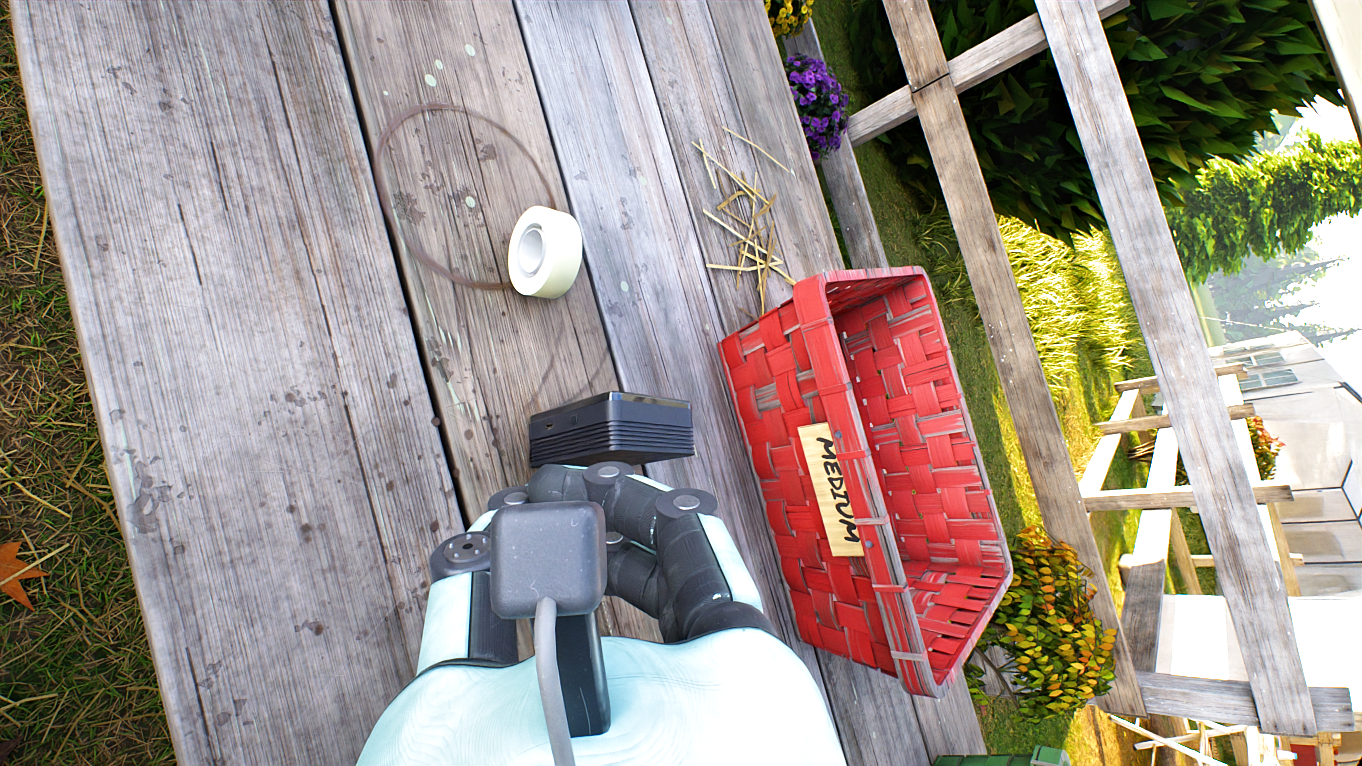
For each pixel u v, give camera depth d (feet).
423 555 1.010
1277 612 5.763
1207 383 5.865
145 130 0.870
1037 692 5.450
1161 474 13.649
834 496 1.430
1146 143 8.180
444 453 1.081
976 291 7.177
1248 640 5.948
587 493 0.780
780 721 0.412
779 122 2.299
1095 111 6.121
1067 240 9.474
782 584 1.664
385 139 1.130
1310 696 5.793
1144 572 9.696
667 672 0.429
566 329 1.336
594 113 1.566
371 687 0.911
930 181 10.655
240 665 0.808
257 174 0.963
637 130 1.675
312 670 0.864
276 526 0.873
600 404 1.036
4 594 2.407
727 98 2.065
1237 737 22.677
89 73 0.838
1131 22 7.574
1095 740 11.697
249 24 1.007
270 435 0.894
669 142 1.787
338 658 0.890
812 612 1.598
